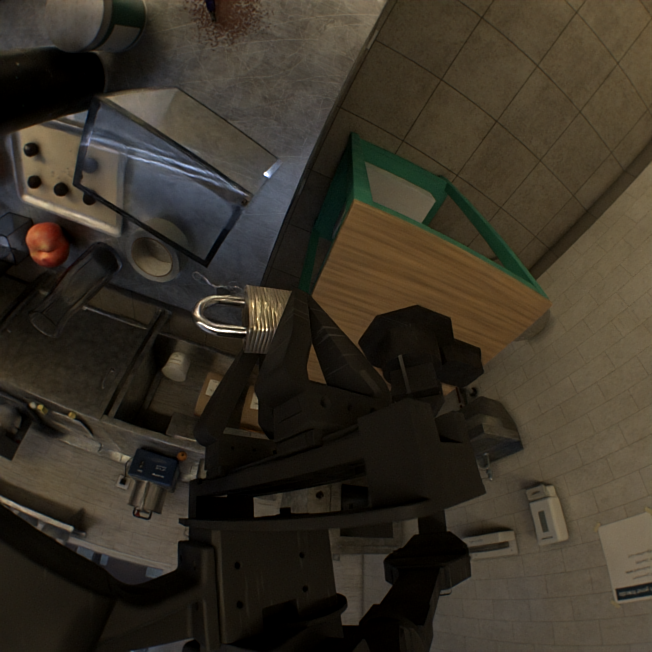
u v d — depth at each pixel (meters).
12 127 0.159
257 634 0.058
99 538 1.267
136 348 1.559
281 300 0.151
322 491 1.587
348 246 0.446
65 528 1.039
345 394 0.095
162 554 1.404
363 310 0.550
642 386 0.751
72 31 0.142
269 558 0.074
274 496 1.986
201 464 1.415
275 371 0.086
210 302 0.143
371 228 0.420
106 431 1.306
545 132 0.902
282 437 0.085
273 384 0.086
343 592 1.718
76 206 0.383
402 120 0.959
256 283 0.532
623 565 0.571
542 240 1.306
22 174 0.316
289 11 0.213
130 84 0.257
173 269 0.453
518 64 0.721
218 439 0.121
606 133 0.831
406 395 0.520
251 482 0.093
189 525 0.083
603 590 0.584
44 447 1.382
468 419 1.216
